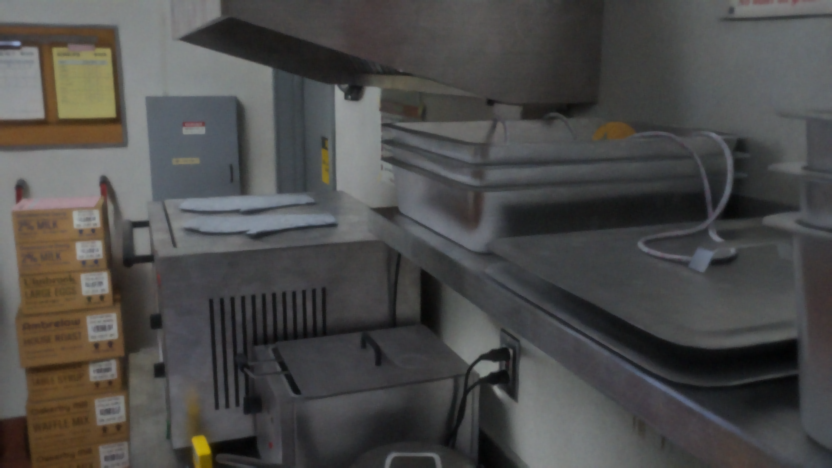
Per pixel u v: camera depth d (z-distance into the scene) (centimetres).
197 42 170.3
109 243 306.0
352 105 213.8
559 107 106.6
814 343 33.1
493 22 93.9
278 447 123.7
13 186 307.6
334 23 86.9
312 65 180.6
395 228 81.1
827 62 68.1
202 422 147.1
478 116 137.0
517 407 130.7
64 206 276.1
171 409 144.4
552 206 68.7
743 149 78.2
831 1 66.7
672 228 67.5
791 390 40.1
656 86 90.3
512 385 131.2
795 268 33.6
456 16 92.0
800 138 71.4
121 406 294.3
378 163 194.9
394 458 115.4
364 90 201.9
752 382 41.1
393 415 128.2
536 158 67.0
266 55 176.3
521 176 66.8
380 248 152.8
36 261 273.3
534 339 53.8
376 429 127.6
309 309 150.1
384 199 192.3
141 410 169.1
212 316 143.3
